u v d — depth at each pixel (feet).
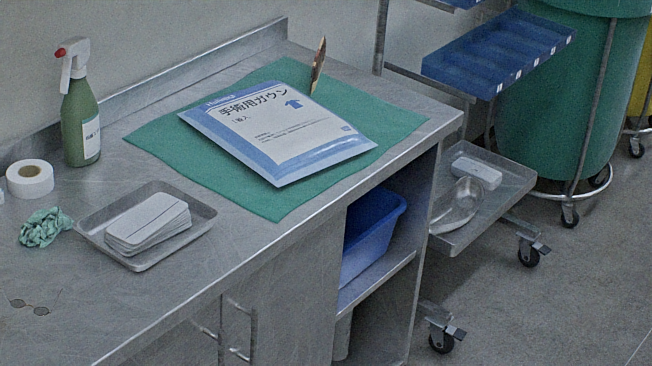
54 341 4.586
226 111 6.221
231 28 7.047
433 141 6.535
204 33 6.825
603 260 10.082
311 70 7.119
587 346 8.937
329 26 8.072
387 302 7.922
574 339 9.012
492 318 9.206
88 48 5.631
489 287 9.598
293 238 5.524
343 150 6.040
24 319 4.697
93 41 5.990
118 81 6.313
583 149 9.957
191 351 5.242
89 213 5.309
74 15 5.776
